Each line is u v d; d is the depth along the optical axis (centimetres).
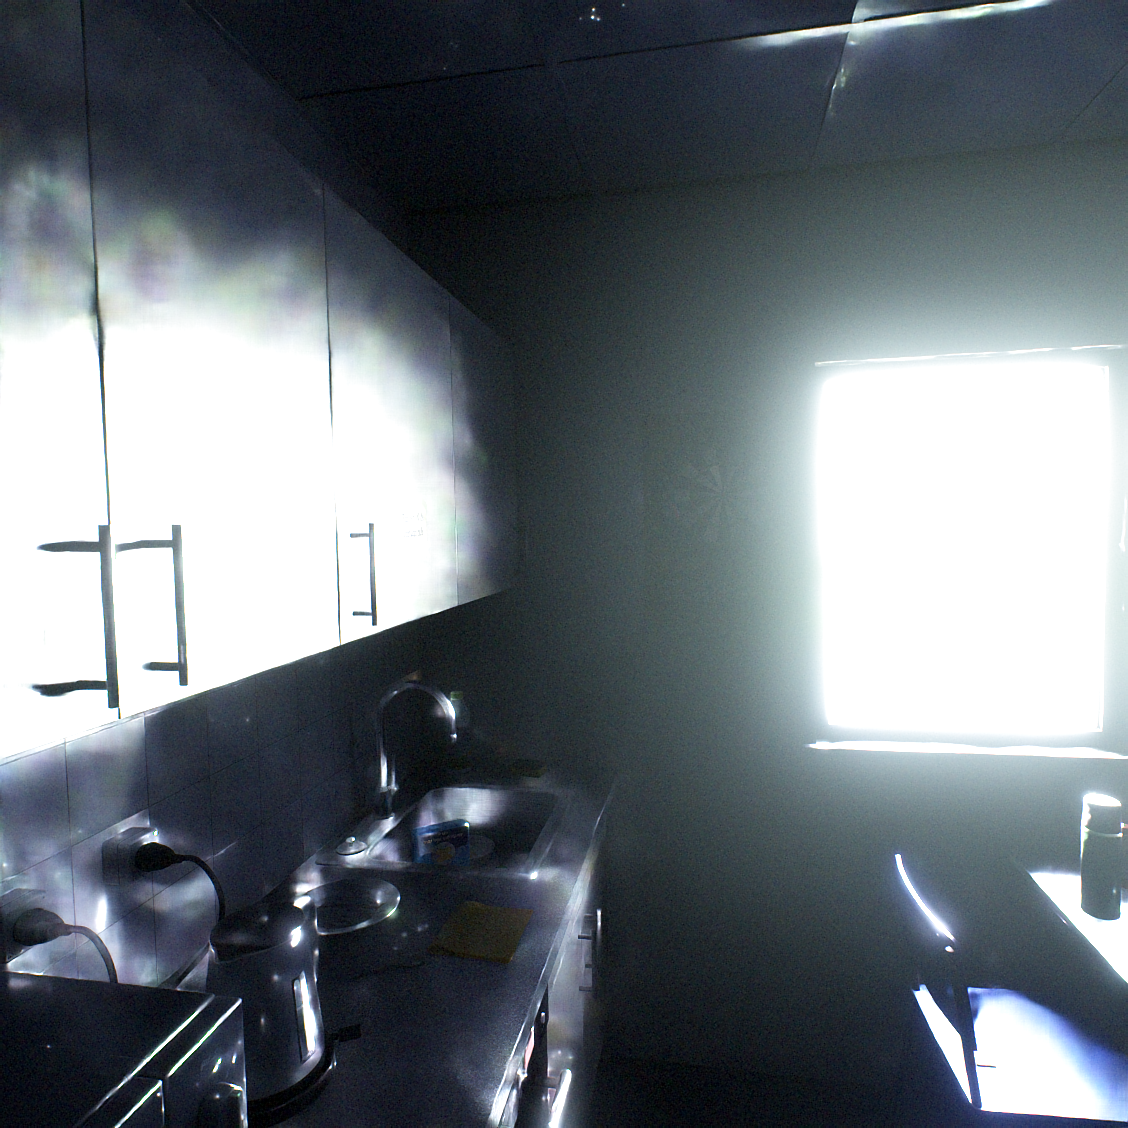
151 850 112.5
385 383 135.3
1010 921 207.5
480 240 225.0
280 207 102.5
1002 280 199.2
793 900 218.3
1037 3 137.7
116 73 74.2
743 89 164.1
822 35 145.5
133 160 76.3
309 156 173.4
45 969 102.0
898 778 211.0
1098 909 167.4
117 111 74.3
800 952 218.8
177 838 127.4
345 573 119.6
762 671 216.4
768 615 208.3
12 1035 70.9
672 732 222.3
